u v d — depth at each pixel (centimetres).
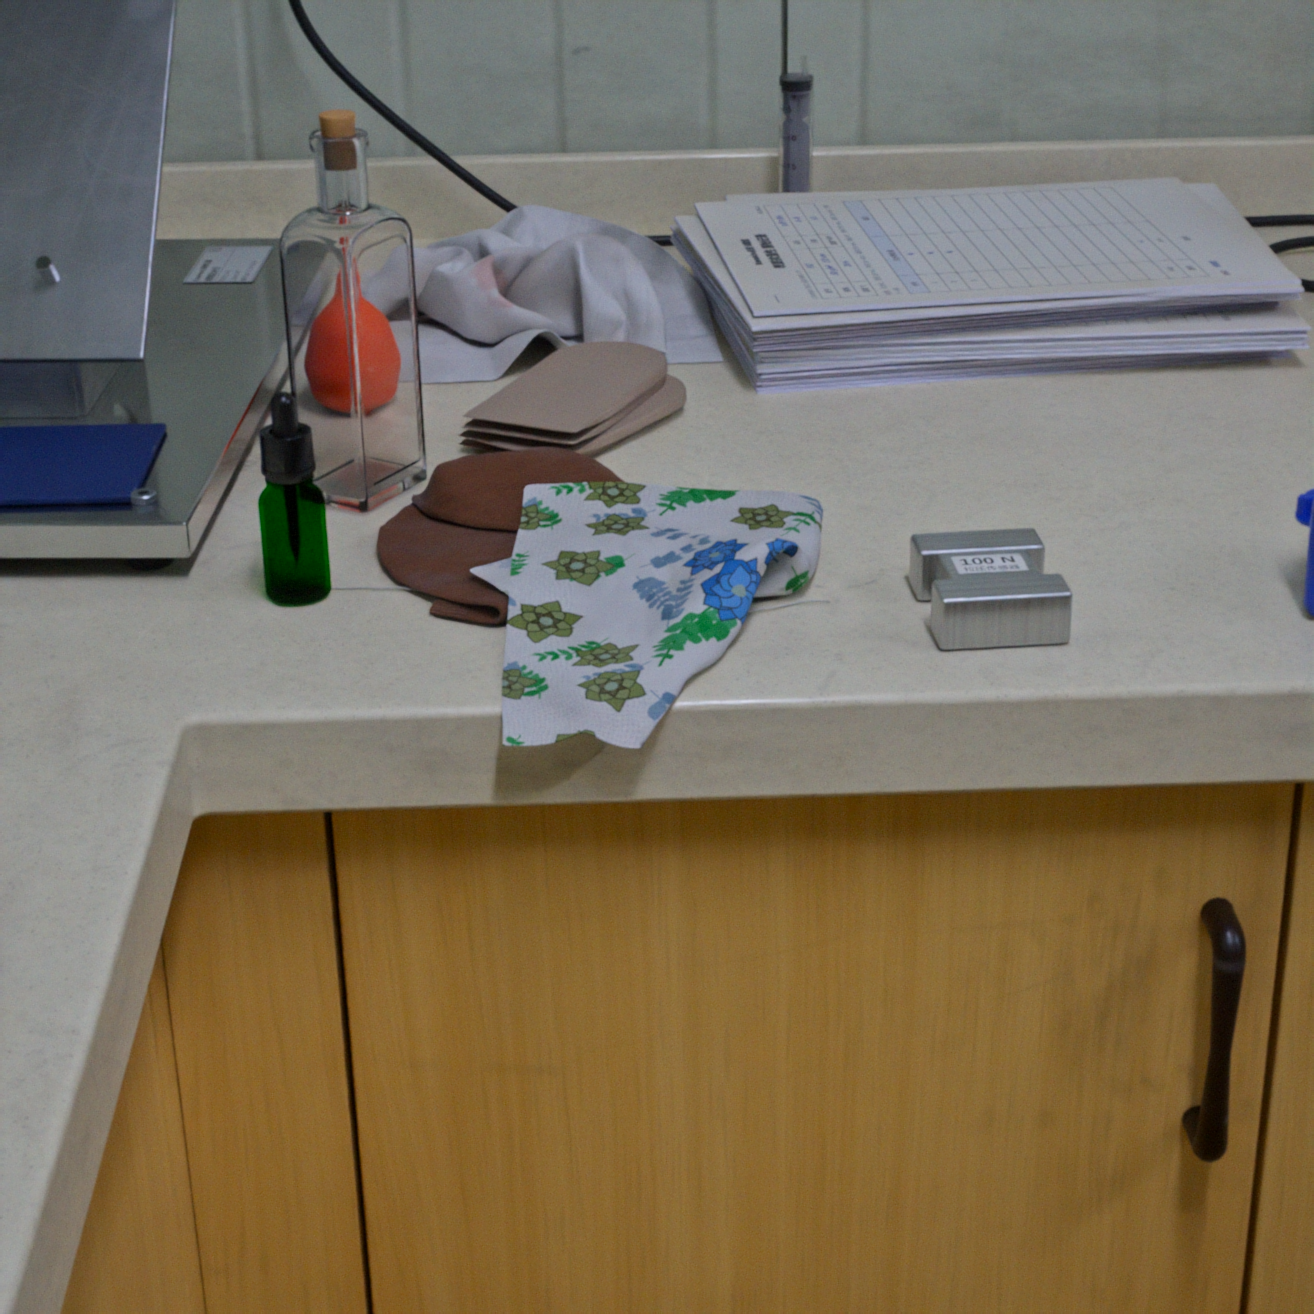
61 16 127.7
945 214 148.6
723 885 109.8
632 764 104.1
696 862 109.3
